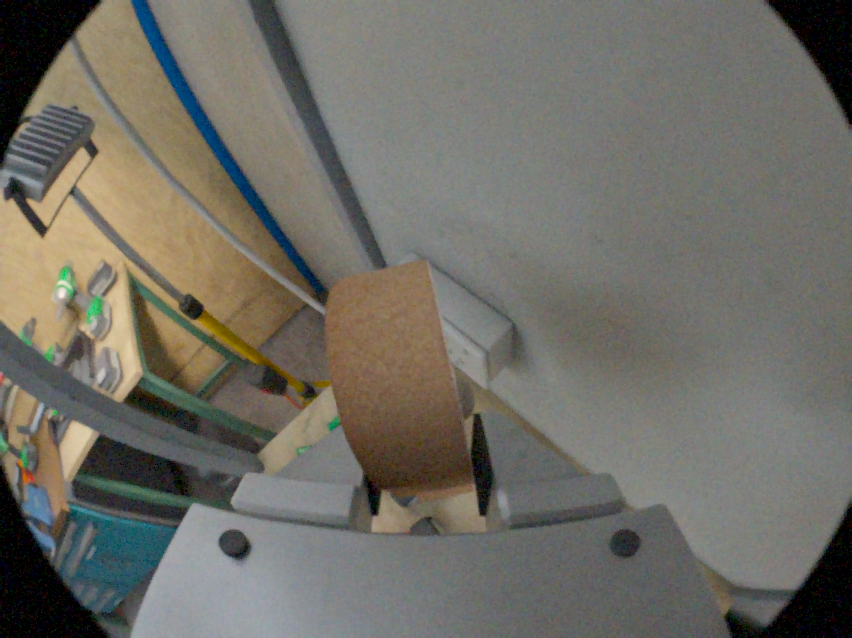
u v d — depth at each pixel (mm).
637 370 168
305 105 221
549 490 69
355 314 73
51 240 612
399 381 68
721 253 85
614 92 78
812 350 66
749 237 72
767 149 51
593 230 128
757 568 159
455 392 67
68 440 545
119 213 814
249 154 742
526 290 205
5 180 117
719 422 133
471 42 99
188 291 1205
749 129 52
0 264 402
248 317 1522
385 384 68
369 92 168
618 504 63
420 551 51
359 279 84
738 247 78
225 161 1034
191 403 802
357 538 53
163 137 802
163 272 1073
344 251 677
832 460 62
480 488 88
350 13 122
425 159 182
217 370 1475
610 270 136
